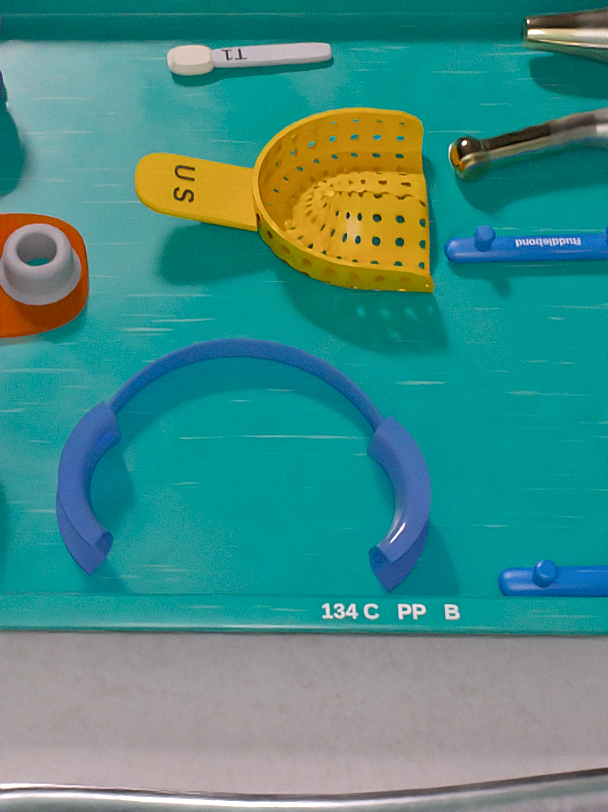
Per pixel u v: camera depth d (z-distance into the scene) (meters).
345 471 0.433
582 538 0.420
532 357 0.453
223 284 0.469
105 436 0.441
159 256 0.476
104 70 0.519
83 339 0.460
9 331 0.462
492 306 0.463
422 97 0.509
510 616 0.389
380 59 0.519
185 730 0.397
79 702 0.402
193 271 0.472
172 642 0.410
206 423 0.443
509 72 0.514
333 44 0.523
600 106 0.505
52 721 0.399
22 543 0.423
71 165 0.497
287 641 0.410
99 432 0.442
